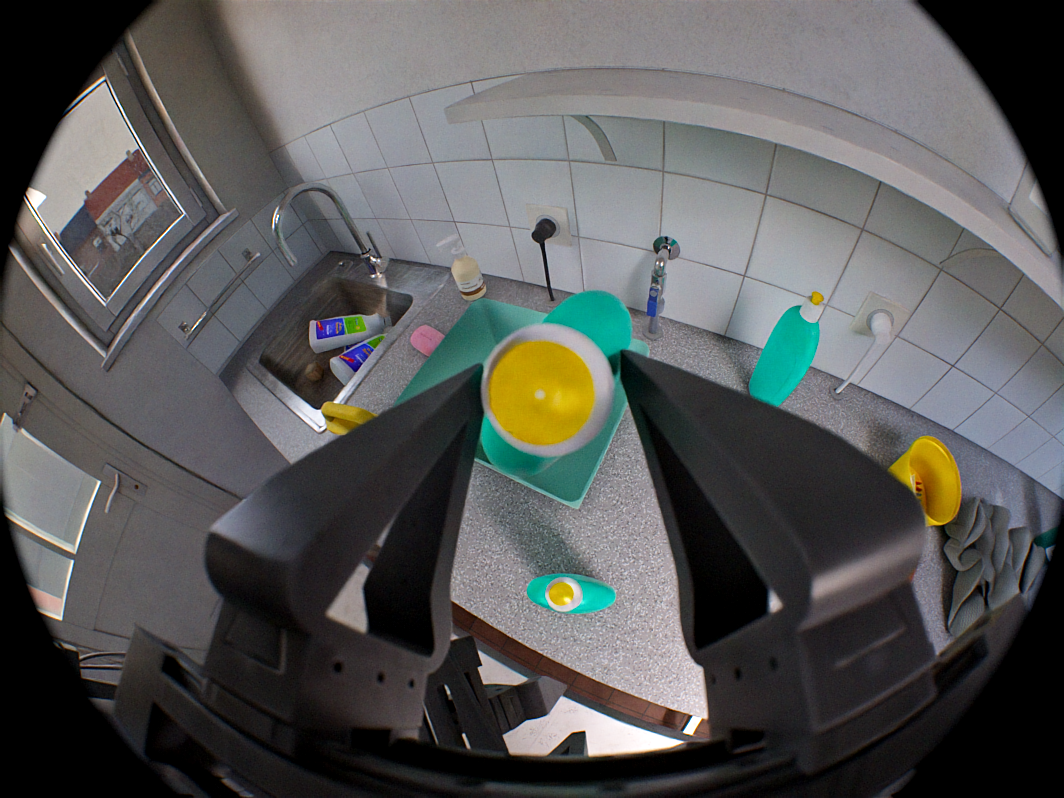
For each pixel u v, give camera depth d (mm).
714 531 60
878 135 166
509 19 305
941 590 245
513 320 614
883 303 347
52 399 314
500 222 661
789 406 507
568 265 674
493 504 516
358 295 1008
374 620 61
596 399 70
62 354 342
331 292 1031
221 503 954
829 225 333
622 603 405
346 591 438
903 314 331
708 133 338
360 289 968
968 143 108
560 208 560
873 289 350
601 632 388
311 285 1008
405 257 930
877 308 359
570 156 470
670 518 66
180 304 693
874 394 473
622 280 636
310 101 542
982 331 231
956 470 278
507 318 618
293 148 704
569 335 70
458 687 96
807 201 330
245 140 670
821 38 157
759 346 576
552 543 469
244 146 678
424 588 61
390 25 346
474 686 108
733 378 558
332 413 568
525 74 375
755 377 505
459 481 79
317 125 607
